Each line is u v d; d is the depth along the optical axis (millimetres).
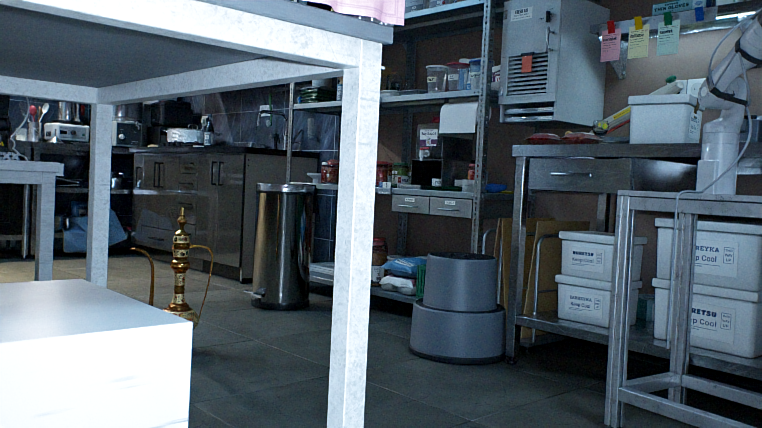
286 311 3603
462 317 2700
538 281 2950
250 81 1112
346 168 926
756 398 2010
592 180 2503
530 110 3084
